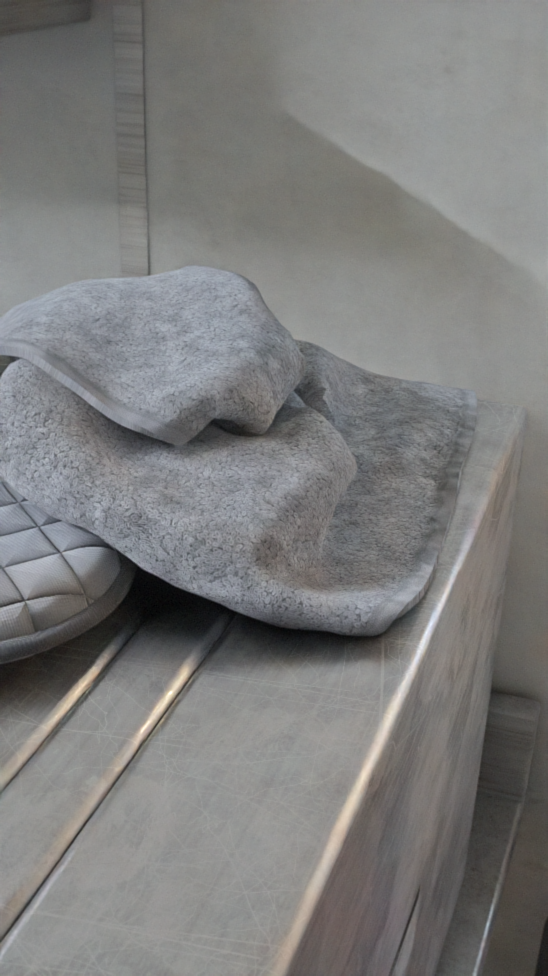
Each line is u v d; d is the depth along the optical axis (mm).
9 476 464
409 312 825
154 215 861
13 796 367
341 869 362
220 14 779
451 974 787
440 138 764
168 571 449
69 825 357
